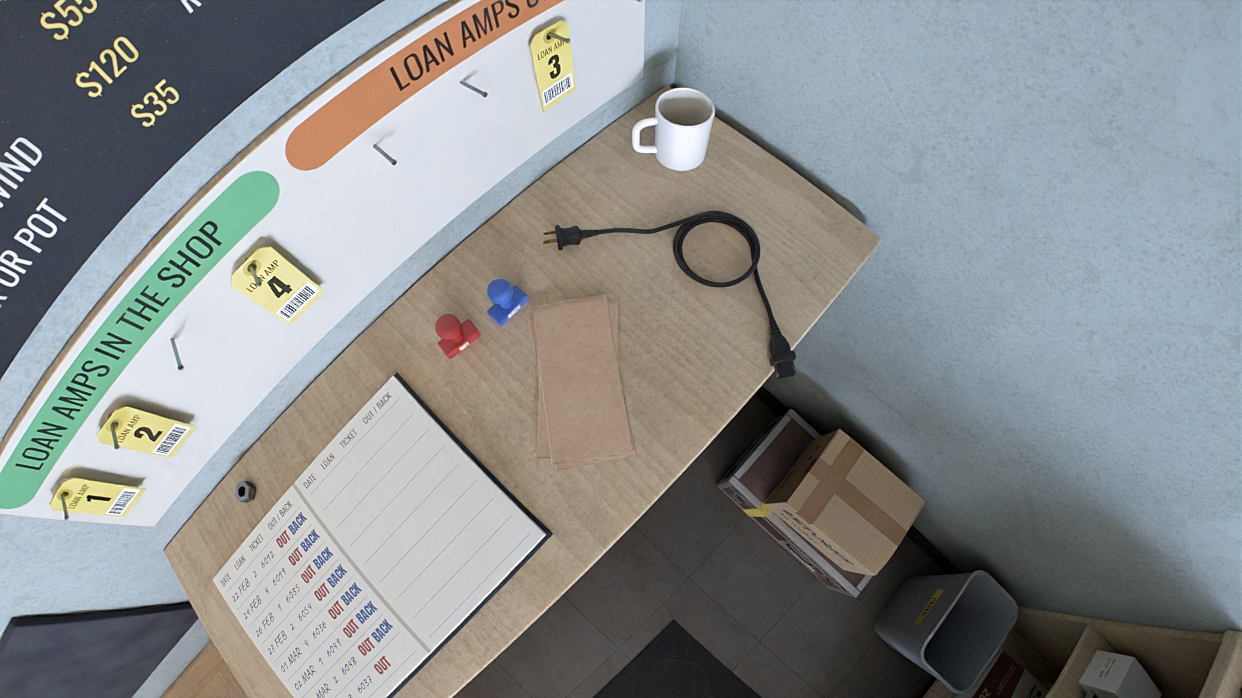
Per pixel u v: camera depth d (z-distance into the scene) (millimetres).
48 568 356
